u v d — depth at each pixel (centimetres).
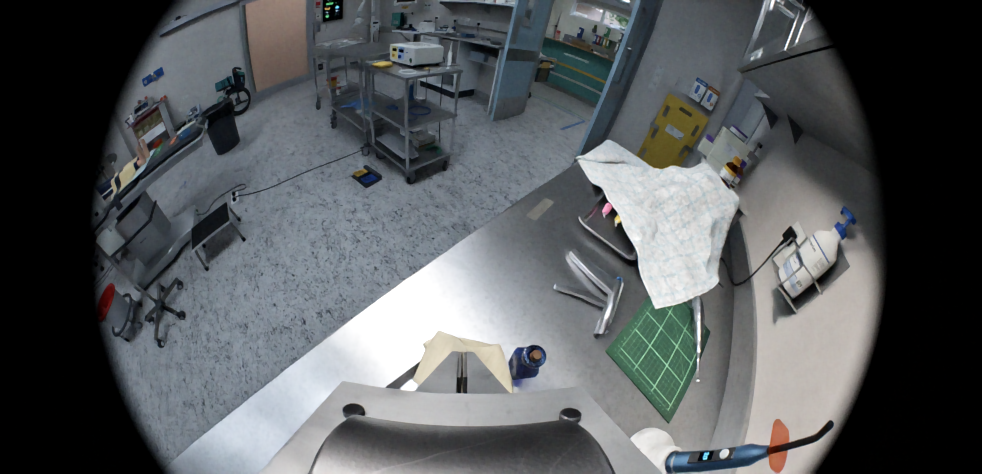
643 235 47.9
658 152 217.3
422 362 26.0
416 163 173.8
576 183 59.2
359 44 179.2
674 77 164.0
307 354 24.9
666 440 21.5
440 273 36.8
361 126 182.1
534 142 263.9
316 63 340.6
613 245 44.7
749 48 28.0
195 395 51.6
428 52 129.9
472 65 294.6
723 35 100.5
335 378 24.2
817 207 21.6
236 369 74.4
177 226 95.4
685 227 51.9
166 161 59.3
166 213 107.6
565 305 36.8
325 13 269.8
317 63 342.3
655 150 218.6
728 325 38.7
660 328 36.1
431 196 178.5
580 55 383.1
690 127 177.0
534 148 254.1
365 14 334.0
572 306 36.9
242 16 146.9
